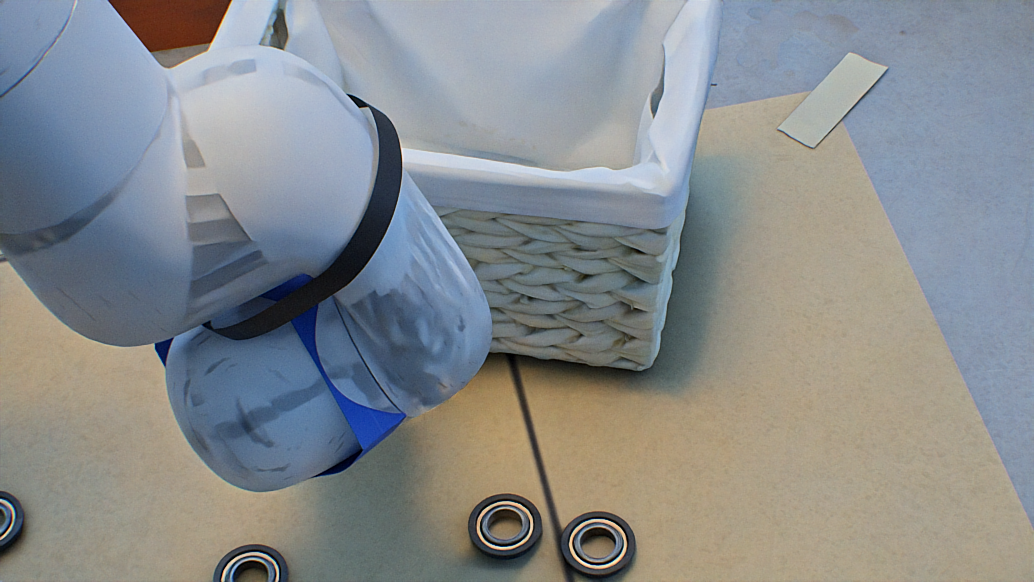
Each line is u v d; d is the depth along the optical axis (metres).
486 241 0.839
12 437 0.890
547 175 0.791
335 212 0.592
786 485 0.854
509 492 0.858
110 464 0.877
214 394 0.648
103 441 0.886
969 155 0.989
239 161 0.574
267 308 0.619
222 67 0.586
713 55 0.848
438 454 0.873
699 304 0.927
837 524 0.839
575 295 0.858
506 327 0.887
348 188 0.594
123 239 0.573
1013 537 0.831
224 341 0.649
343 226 0.596
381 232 0.602
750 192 0.976
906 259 0.941
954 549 0.828
